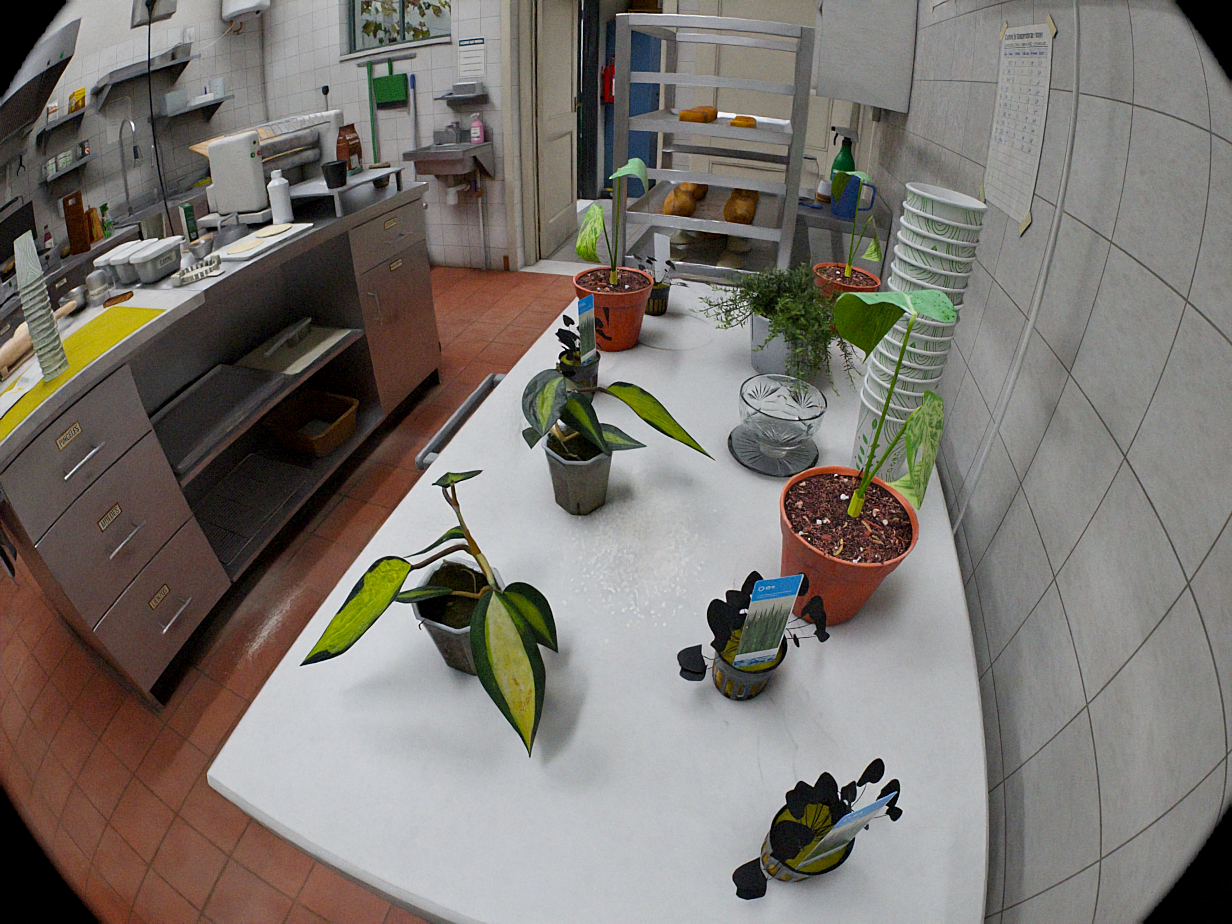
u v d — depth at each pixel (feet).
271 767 1.115
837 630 1.544
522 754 1.239
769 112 8.398
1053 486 1.613
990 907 1.080
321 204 5.821
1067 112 1.472
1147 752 0.757
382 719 1.280
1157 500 1.010
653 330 3.082
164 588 3.682
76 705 3.315
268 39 9.681
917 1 3.528
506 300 10.593
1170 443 0.980
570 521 1.899
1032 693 1.424
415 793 1.128
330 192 5.022
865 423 1.900
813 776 1.186
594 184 17.270
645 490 2.033
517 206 11.192
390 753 1.206
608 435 1.819
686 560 1.770
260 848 2.895
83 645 3.898
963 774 1.135
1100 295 1.379
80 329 3.275
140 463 3.381
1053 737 1.212
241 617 4.606
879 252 2.903
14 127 3.835
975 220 1.380
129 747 3.212
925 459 1.232
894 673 1.412
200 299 3.669
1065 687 1.245
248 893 2.553
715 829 1.091
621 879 0.995
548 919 0.910
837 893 0.935
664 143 4.820
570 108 12.371
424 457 2.235
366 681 1.365
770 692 1.388
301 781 1.102
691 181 3.544
